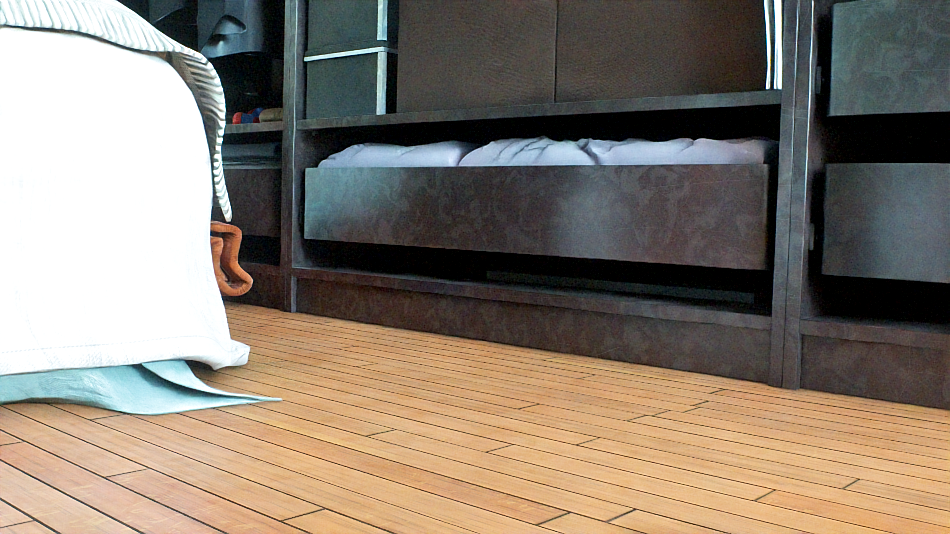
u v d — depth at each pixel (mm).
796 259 1145
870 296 1336
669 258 1274
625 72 1321
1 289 891
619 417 979
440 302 1564
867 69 1090
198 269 1061
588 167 1358
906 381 1073
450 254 2141
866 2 1088
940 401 1048
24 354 888
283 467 761
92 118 953
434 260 2103
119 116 975
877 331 1083
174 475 728
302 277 1788
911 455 844
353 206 1699
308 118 1790
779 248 1159
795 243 1145
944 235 1039
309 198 1782
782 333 1160
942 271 1041
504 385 1139
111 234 937
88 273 922
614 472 772
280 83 2525
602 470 777
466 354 1368
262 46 1948
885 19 1074
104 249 931
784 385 1160
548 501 691
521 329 1451
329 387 1096
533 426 929
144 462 761
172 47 1034
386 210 1642
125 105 985
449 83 1545
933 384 1053
